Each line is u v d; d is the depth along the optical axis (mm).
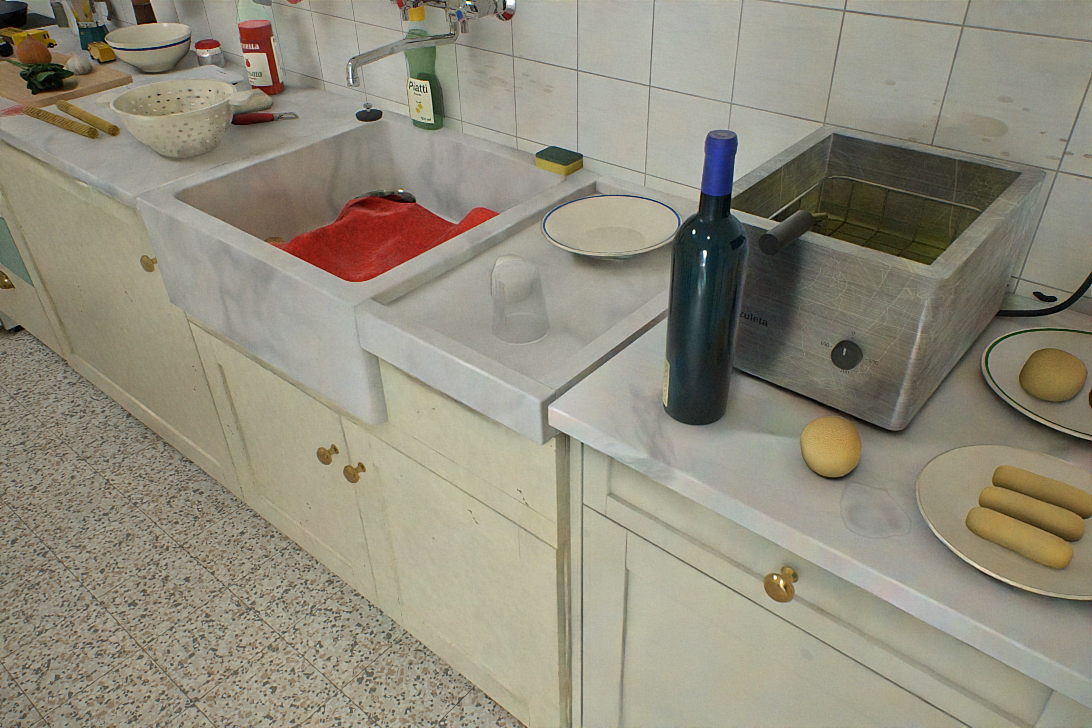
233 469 1914
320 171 1728
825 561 799
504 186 1640
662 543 1018
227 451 1884
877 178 1091
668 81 1351
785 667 985
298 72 2007
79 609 1866
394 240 1630
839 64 1162
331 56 1896
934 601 738
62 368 2626
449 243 1317
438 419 1206
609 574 1125
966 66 1062
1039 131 1042
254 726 1623
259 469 1824
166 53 2062
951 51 1065
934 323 821
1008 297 1136
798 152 1050
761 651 1001
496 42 1553
